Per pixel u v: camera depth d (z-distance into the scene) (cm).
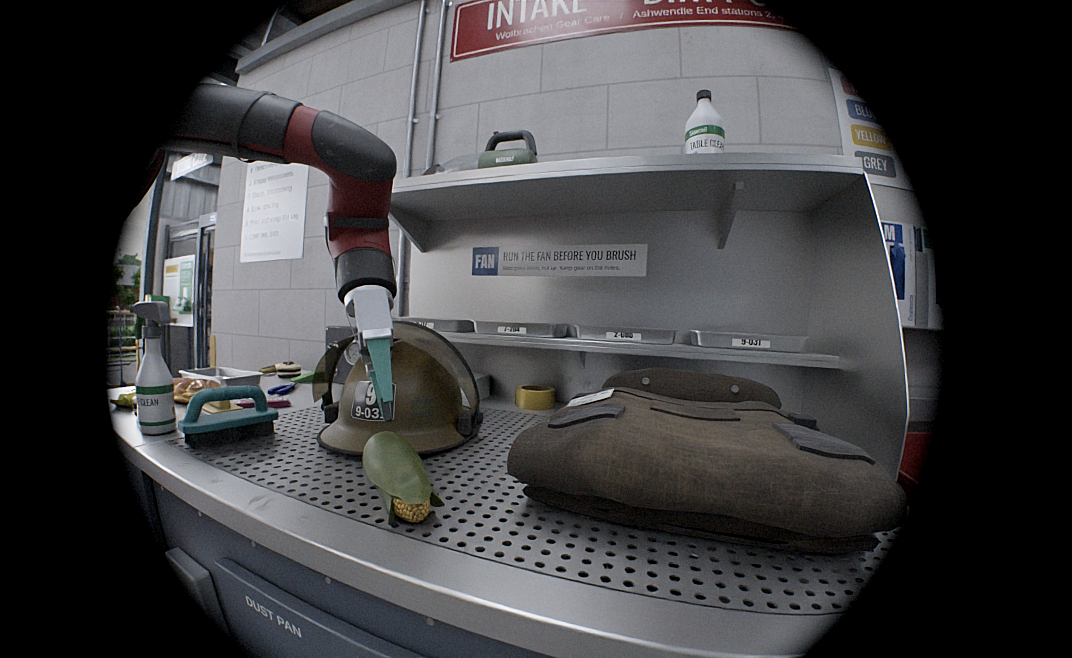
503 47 106.8
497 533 36.9
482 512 41.1
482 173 78.9
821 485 28.6
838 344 66.6
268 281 143.7
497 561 32.6
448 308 111.8
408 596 29.1
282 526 34.3
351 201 45.8
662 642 23.0
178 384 74.8
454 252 110.3
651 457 34.4
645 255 92.9
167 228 425.5
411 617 32.9
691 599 27.4
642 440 36.0
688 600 27.3
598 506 40.1
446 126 114.4
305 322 137.3
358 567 30.7
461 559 32.2
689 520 36.7
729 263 86.7
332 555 31.7
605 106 98.4
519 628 25.9
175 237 419.1
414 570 30.1
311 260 135.1
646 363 94.1
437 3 114.0
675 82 92.0
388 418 47.1
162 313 53.6
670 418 47.6
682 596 27.8
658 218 91.5
